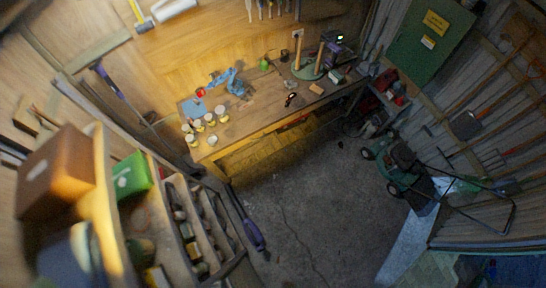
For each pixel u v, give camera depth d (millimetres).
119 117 1107
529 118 631
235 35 1185
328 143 2151
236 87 1333
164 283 487
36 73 466
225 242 1219
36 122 418
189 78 1313
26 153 344
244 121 1292
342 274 1460
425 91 1552
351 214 1749
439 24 897
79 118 754
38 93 471
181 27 931
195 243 859
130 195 639
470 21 690
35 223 290
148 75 1084
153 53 956
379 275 1411
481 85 916
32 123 395
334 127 2254
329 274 1471
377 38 1756
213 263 843
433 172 1813
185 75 1270
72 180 299
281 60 1590
